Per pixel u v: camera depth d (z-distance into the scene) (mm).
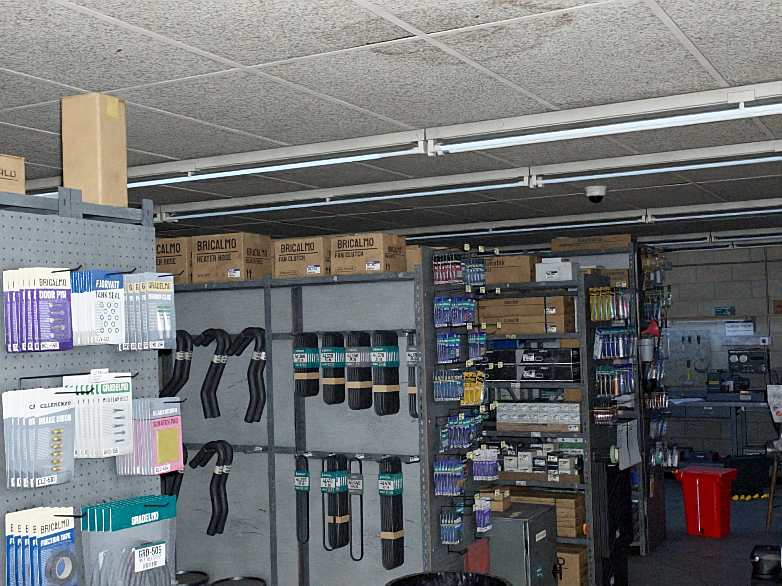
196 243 5476
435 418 4868
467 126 3988
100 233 2628
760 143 4629
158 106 3573
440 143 4144
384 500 5078
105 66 3021
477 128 3968
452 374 4805
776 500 10039
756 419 11614
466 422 4960
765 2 2601
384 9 2565
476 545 5023
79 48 2825
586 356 6400
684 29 2820
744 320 11461
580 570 6450
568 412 6496
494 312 6730
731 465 10096
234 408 5687
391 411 5044
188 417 5841
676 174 5617
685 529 8769
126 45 2808
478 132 3966
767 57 3166
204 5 2475
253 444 5622
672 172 5535
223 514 5562
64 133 2716
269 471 5204
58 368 2483
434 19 2662
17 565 2303
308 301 5464
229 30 2688
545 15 2634
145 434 2585
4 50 2829
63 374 2309
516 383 6622
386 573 5216
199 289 5813
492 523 5285
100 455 2434
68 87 3252
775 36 2924
